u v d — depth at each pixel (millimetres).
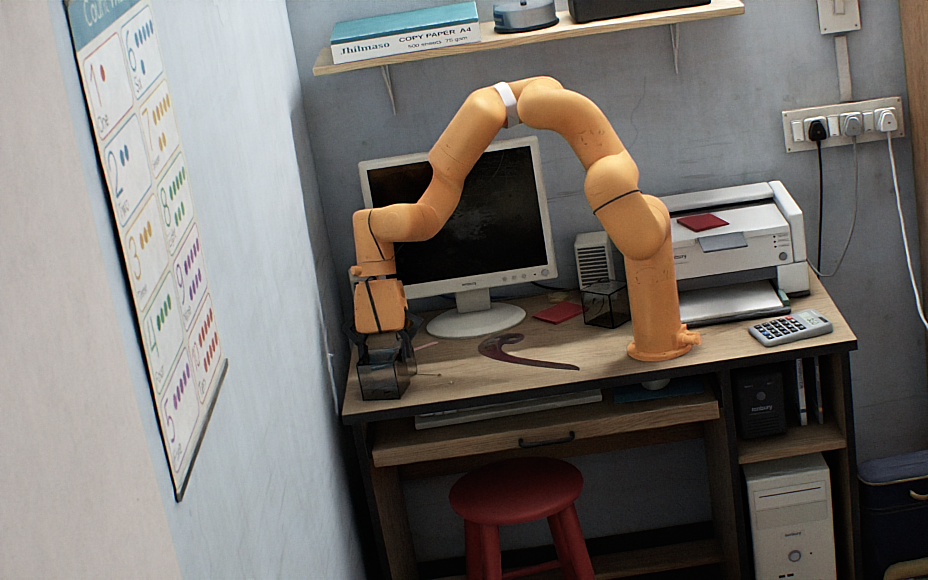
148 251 1848
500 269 3435
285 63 3296
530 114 3017
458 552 3863
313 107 3502
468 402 3128
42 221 1472
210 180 2324
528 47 3465
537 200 3386
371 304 3188
